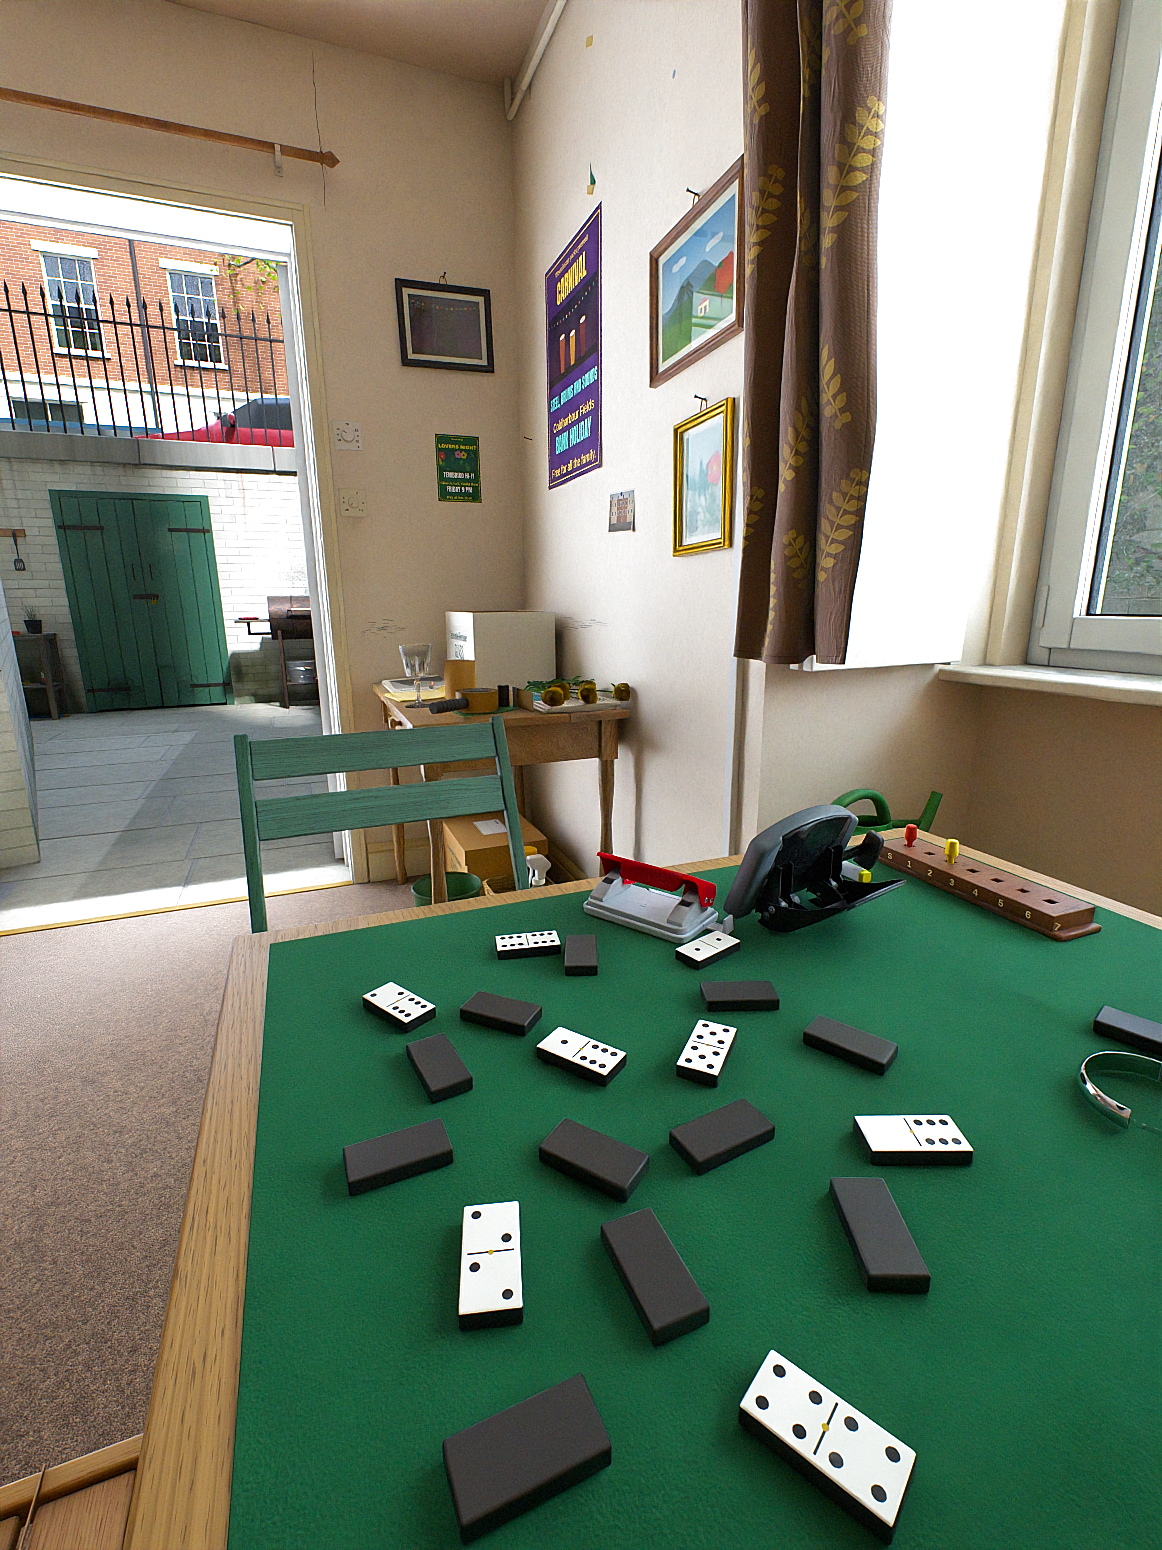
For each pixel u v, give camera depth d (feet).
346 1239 1.007
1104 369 4.093
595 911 2.015
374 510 7.531
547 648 7.120
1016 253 4.147
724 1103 1.270
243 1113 1.262
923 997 1.599
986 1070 1.352
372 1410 0.794
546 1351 0.854
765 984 1.604
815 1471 0.715
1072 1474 0.730
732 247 4.026
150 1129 4.464
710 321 4.296
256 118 6.437
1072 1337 0.864
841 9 2.754
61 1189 4.013
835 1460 0.719
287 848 9.539
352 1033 1.487
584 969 1.698
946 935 1.890
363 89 6.682
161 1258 3.584
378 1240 1.005
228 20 6.216
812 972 1.710
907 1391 0.808
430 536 7.798
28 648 20.680
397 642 7.920
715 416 4.317
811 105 2.961
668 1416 0.785
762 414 3.468
